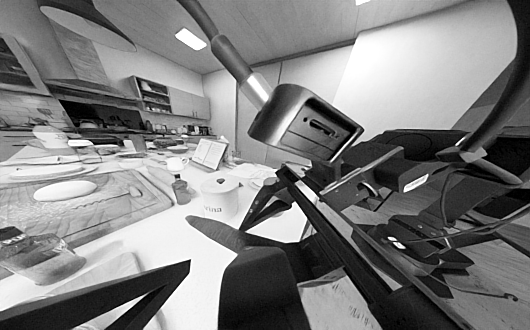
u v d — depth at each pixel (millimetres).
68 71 1525
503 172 60
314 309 210
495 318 224
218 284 191
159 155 839
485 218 665
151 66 2093
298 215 376
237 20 1274
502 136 77
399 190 70
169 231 273
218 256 232
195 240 259
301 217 368
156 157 788
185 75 2538
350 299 228
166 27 1479
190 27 1438
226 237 112
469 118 2959
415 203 1904
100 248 223
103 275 179
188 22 1369
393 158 69
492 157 88
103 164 590
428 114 1175
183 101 2439
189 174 585
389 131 100
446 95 1085
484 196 216
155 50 2003
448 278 285
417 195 2232
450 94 1072
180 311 160
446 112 1115
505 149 83
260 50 1711
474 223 1439
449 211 247
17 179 385
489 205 1714
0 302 151
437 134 75
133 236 253
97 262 202
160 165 659
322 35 1344
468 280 286
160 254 224
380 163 70
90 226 242
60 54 1449
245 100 2445
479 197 220
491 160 88
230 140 2999
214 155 680
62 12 572
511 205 1530
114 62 1776
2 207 263
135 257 212
